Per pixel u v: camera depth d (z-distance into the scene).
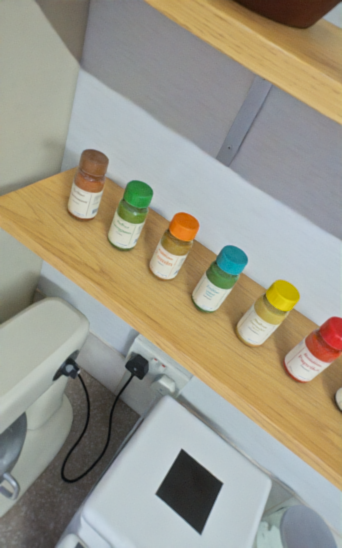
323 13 0.359
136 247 0.616
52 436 0.895
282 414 0.503
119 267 0.573
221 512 0.663
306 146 0.531
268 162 0.565
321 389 0.556
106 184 0.699
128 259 0.591
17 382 0.628
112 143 0.680
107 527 0.595
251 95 0.528
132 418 1.026
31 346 0.676
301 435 0.493
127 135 0.658
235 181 0.602
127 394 1.020
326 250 0.585
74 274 0.541
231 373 0.517
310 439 0.494
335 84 0.289
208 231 0.669
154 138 0.635
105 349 0.973
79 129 0.700
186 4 0.313
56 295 0.980
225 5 0.322
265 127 0.544
